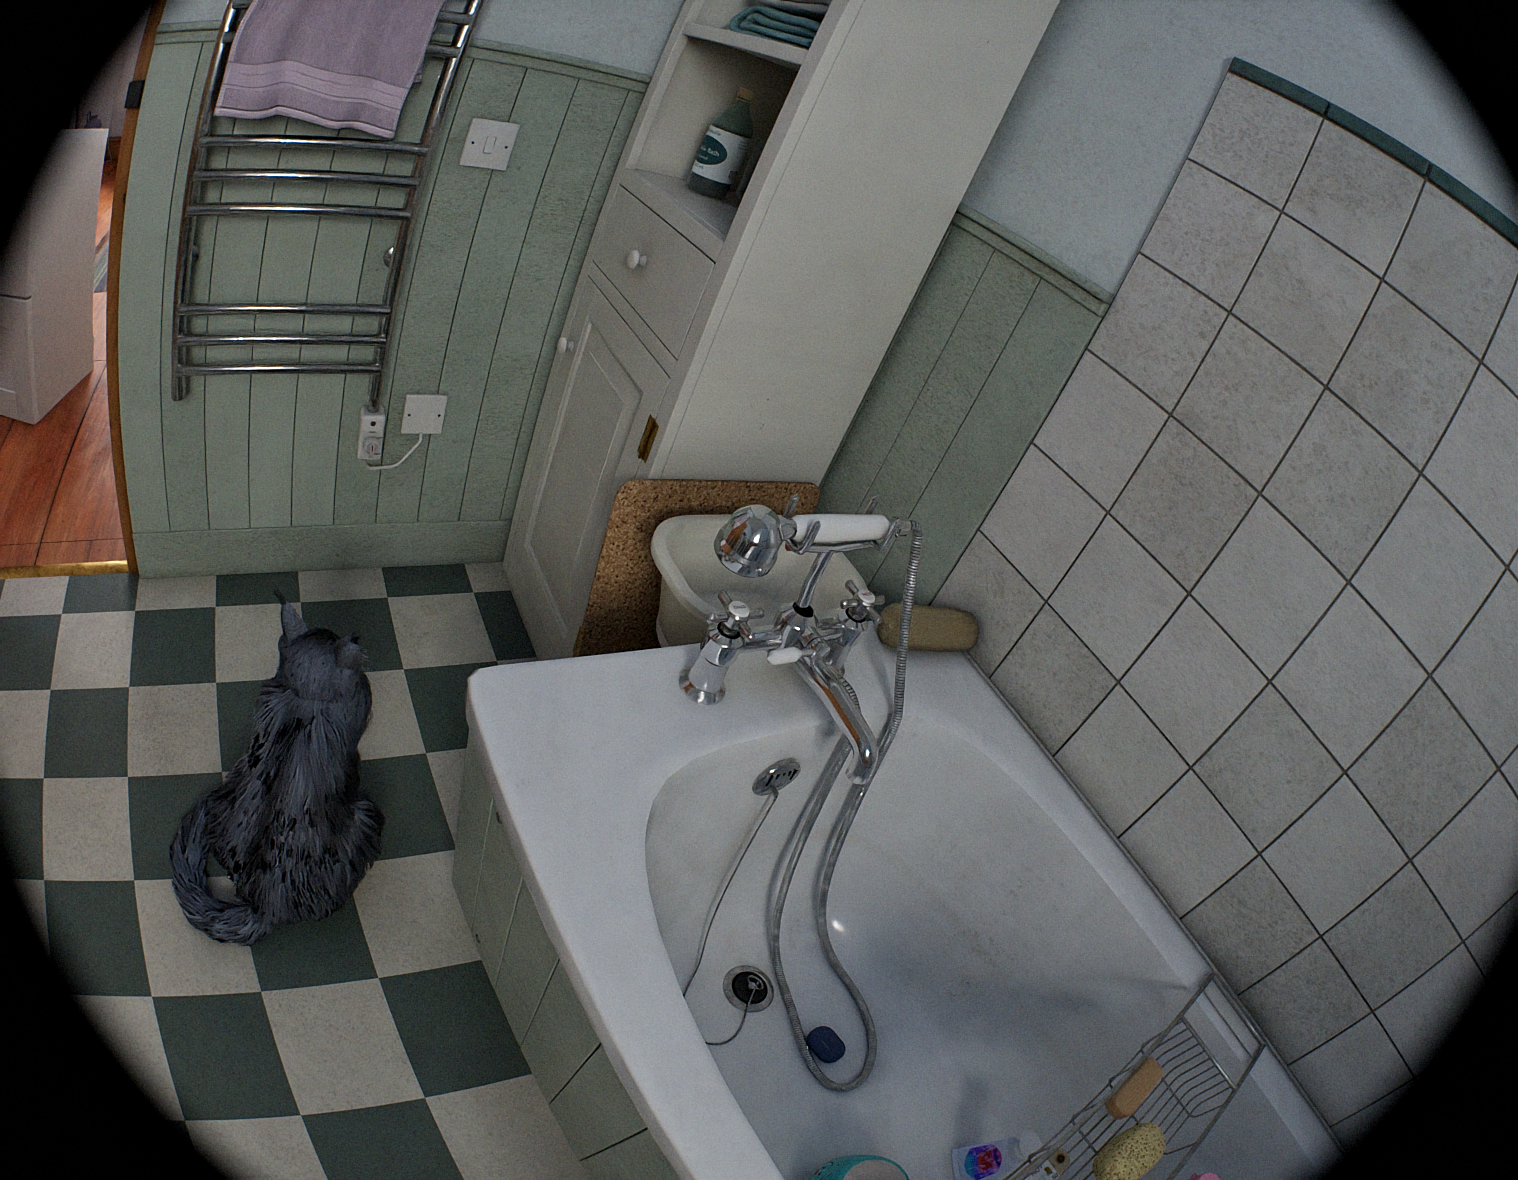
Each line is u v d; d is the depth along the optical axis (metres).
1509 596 0.471
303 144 0.810
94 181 1.128
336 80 0.759
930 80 0.847
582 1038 0.592
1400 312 0.559
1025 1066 0.876
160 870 0.776
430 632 1.435
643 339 1.103
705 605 0.944
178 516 1.131
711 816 0.864
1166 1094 0.696
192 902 0.742
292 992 0.766
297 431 1.197
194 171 0.725
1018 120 0.956
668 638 1.046
